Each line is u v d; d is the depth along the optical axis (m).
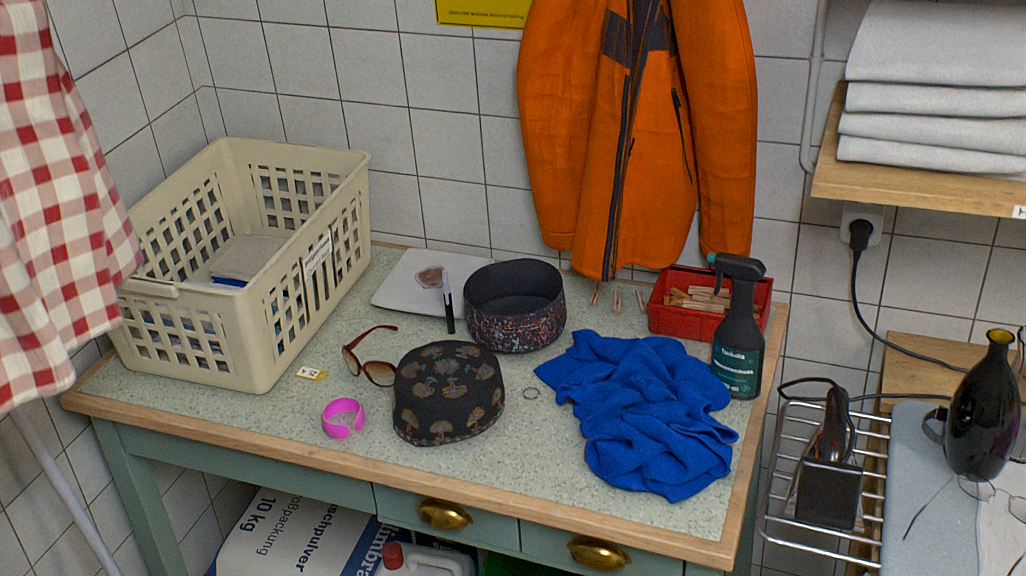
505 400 1.694
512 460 1.588
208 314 1.847
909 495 1.475
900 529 1.426
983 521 1.427
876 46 1.335
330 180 2.036
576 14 1.613
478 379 1.621
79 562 1.981
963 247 1.694
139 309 1.889
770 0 1.586
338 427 1.644
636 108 1.581
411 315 1.927
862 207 1.687
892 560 1.385
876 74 1.302
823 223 1.762
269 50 1.999
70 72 1.772
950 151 1.324
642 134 1.651
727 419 1.627
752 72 1.512
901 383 1.704
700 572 1.489
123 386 1.821
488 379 1.622
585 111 1.687
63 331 1.019
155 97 1.983
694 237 1.873
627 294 1.928
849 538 1.433
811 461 1.379
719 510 1.473
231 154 2.095
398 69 1.910
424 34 1.847
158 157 2.016
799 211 1.766
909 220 1.702
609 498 1.507
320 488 1.737
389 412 1.704
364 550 2.228
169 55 2.004
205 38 2.042
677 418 1.568
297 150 2.029
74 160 0.973
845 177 1.363
